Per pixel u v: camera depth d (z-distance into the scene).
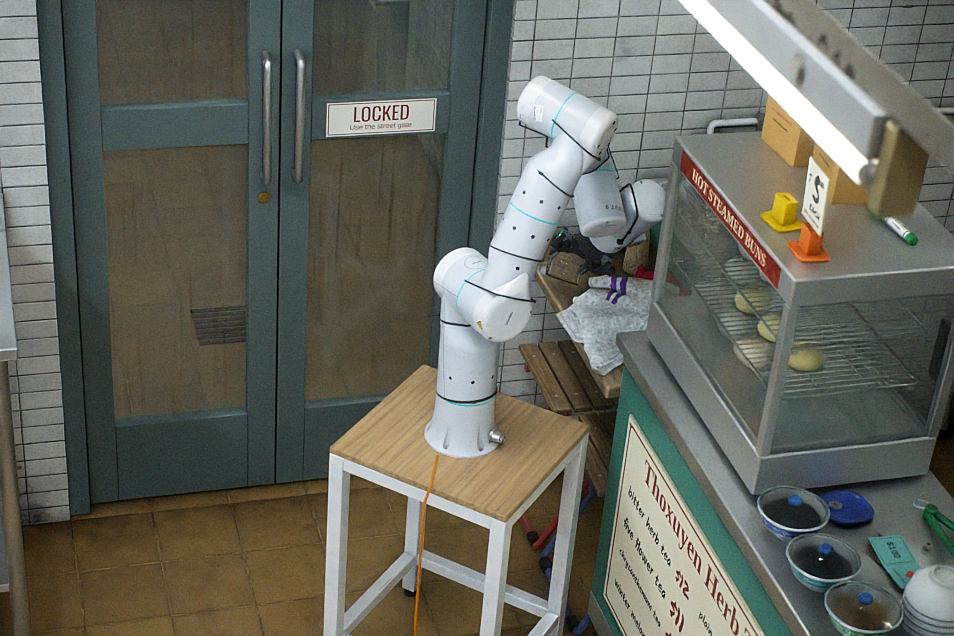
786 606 2.920
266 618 4.079
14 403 4.104
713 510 3.254
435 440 3.593
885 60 4.257
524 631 4.107
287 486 4.515
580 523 4.474
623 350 3.580
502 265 3.327
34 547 4.234
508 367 4.448
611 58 4.044
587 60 4.030
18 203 3.832
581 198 3.630
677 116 4.180
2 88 3.680
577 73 4.041
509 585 4.037
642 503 3.601
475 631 4.094
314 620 4.085
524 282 3.341
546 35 3.966
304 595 4.158
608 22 3.991
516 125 4.071
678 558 3.431
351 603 4.146
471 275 3.387
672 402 3.403
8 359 3.438
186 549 4.270
